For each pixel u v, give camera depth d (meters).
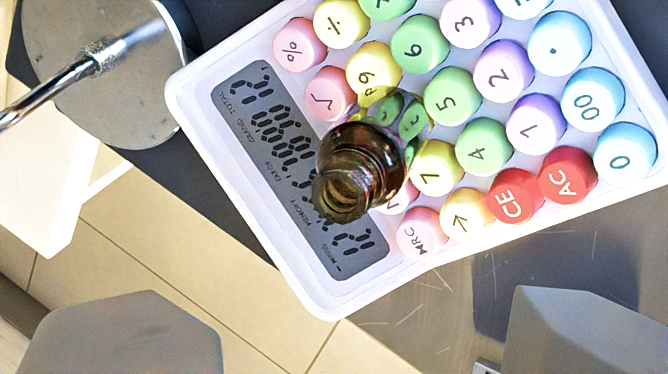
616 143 0.291
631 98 0.292
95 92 0.400
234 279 1.742
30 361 0.117
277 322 1.743
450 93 0.310
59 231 0.687
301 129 0.355
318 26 0.321
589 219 0.333
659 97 0.293
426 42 0.305
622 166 0.293
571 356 0.126
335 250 0.366
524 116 0.301
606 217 0.329
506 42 0.301
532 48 0.289
